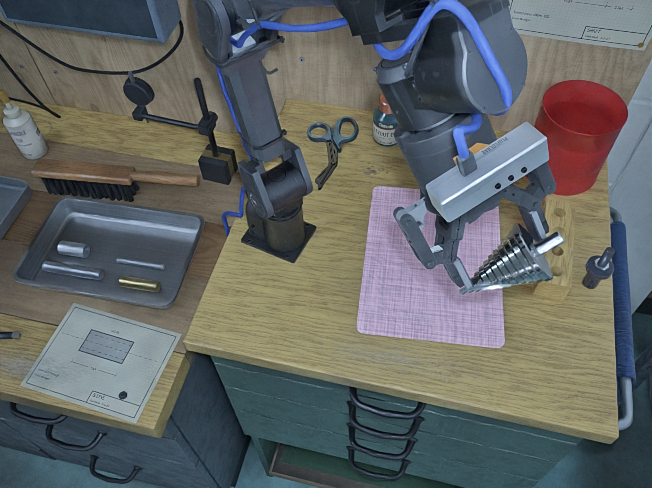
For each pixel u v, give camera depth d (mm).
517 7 902
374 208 997
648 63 926
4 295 1055
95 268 1082
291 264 937
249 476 1635
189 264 1071
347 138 1084
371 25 419
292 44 1058
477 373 823
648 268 1340
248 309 890
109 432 1151
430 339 853
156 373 961
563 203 940
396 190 1020
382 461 1200
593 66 952
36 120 1321
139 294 1048
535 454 967
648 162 1102
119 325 1014
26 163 1244
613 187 1177
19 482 1639
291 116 1137
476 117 436
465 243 951
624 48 916
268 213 840
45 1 869
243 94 739
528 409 792
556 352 839
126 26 870
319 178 1034
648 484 1602
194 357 1086
